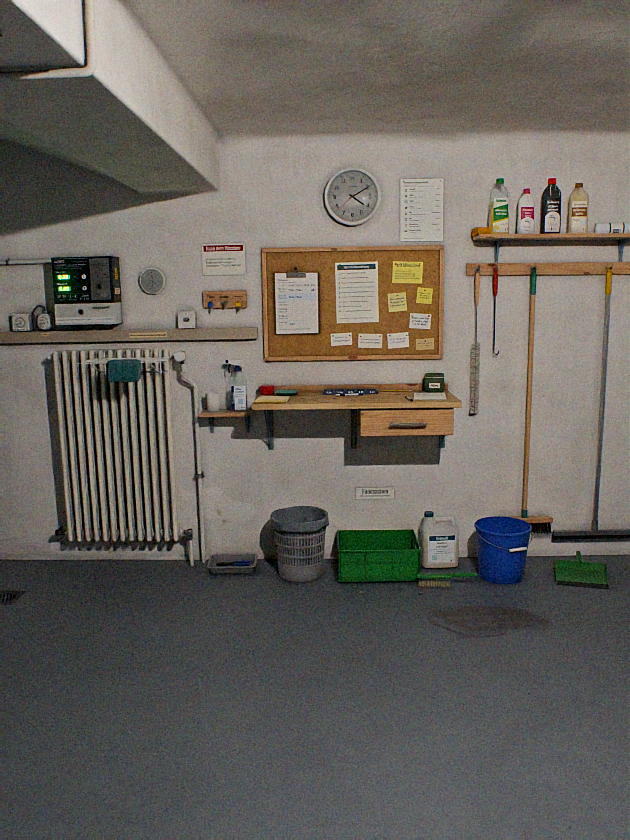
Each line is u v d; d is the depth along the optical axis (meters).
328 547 3.753
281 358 3.555
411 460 3.658
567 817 1.853
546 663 2.648
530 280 3.478
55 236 3.486
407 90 2.629
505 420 3.608
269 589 3.375
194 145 2.798
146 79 2.042
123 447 3.529
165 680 2.580
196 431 3.600
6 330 3.578
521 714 2.329
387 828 1.835
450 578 3.342
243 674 2.616
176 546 3.769
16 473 3.712
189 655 2.760
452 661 2.682
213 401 3.516
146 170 2.835
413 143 3.375
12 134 2.921
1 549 3.793
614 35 2.048
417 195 3.412
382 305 3.503
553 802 1.912
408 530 3.678
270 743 2.204
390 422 3.217
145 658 2.740
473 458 3.650
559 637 2.846
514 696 2.436
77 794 1.975
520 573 3.394
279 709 2.389
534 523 3.634
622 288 3.474
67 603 3.242
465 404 3.600
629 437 3.613
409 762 2.101
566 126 3.223
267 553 3.766
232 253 3.480
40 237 3.487
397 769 2.070
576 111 2.956
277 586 3.408
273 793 1.977
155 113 2.152
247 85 2.540
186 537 3.759
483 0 1.802
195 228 3.466
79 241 3.489
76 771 2.074
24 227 3.481
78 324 3.450
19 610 3.171
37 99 1.763
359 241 3.466
